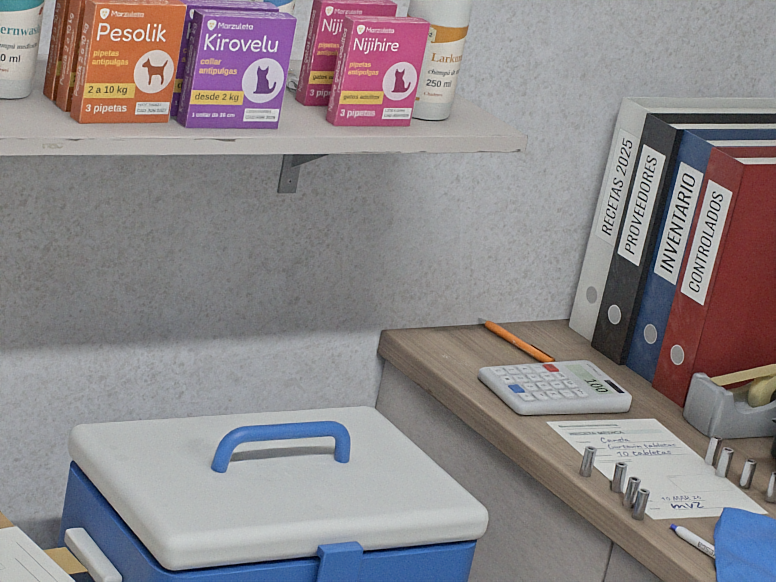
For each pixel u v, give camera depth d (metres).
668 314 2.488
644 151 2.499
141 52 1.977
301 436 2.185
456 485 2.226
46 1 2.138
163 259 2.328
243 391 2.453
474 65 2.443
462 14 2.156
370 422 2.332
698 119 2.537
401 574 2.162
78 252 2.269
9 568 2.085
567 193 2.591
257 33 2.015
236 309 2.404
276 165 2.356
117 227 2.282
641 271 2.511
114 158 2.247
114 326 2.329
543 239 2.599
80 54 1.960
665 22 2.565
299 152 2.066
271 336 2.444
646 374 2.524
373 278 2.487
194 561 2.028
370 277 2.485
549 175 2.565
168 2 1.981
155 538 2.031
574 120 2.552
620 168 2.550
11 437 2.316
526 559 2.324
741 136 2.504
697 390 2.412
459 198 2.507
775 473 2.266
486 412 2.353
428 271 2.526
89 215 2.258
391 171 2.441
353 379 2.531
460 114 2.233
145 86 1.993
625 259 2.534
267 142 2.043
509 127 2.222
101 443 2.166
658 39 2.570
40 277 2.257
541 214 2.582
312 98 2.158
